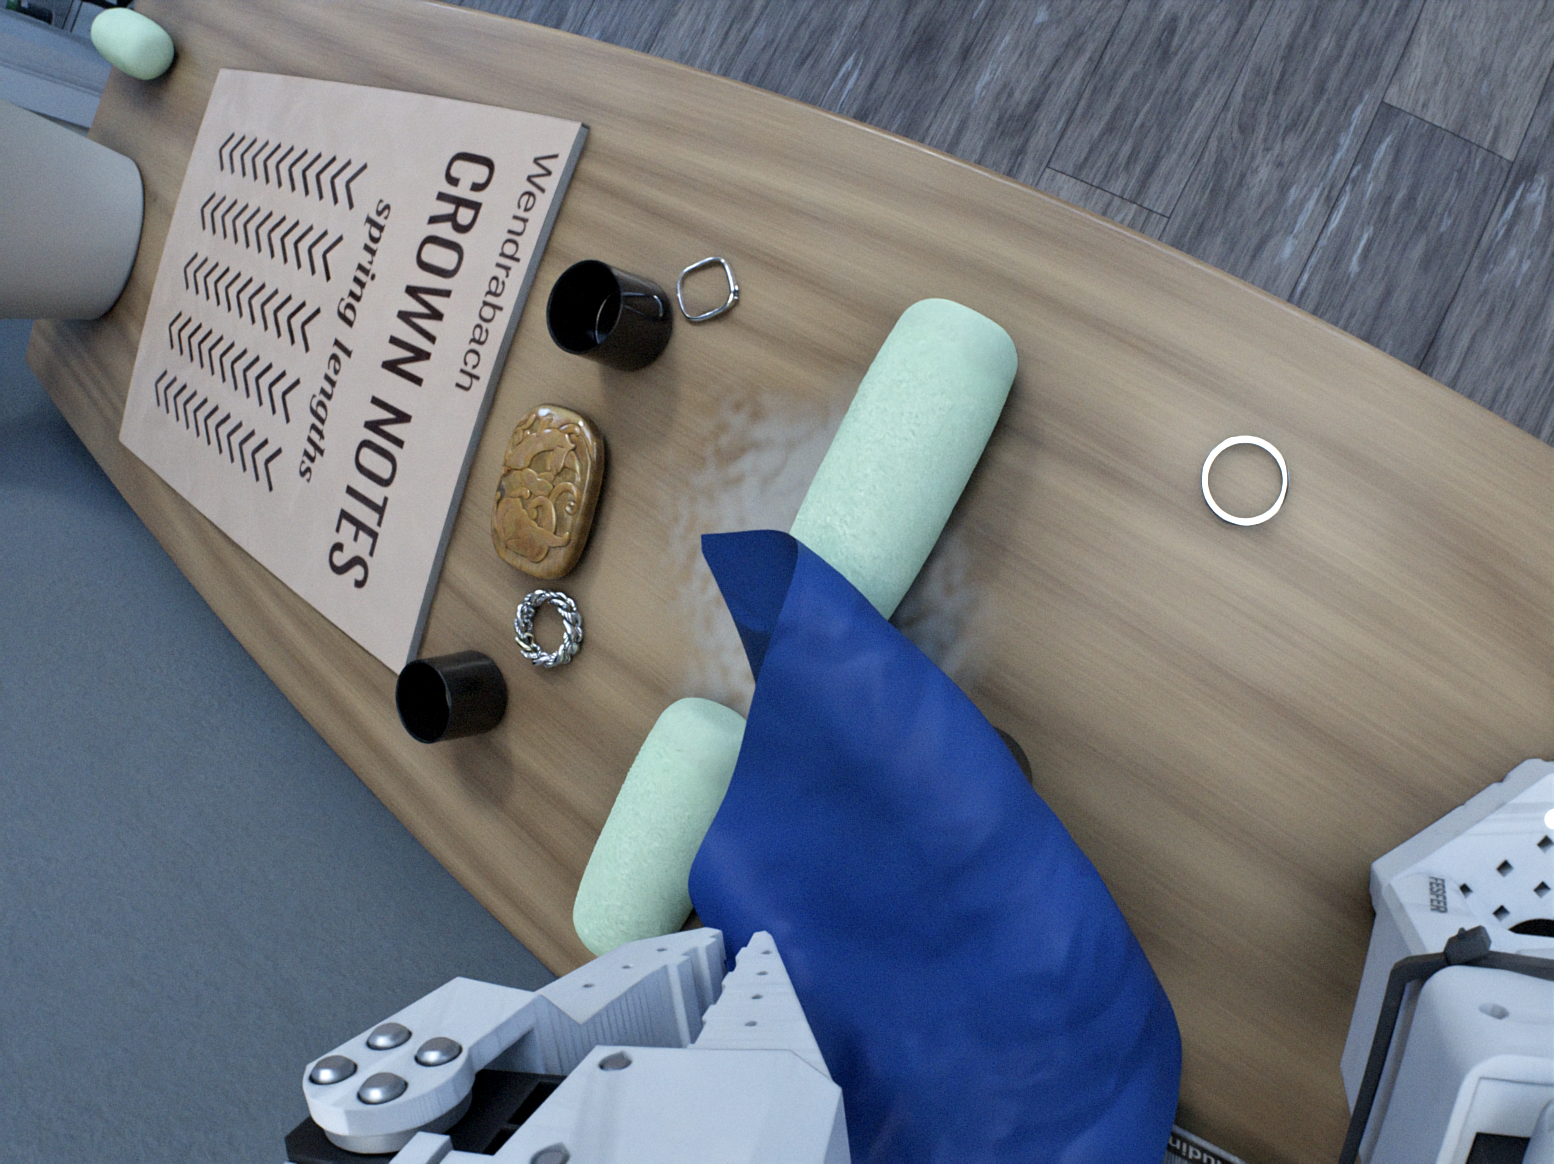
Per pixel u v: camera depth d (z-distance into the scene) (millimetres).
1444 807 180
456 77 315
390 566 324
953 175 231
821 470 220
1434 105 765
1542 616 170
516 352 300
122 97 455
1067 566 221
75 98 1231
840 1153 98
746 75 1129
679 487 272
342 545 337
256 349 365
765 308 258
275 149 362
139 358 420
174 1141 192
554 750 296
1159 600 211
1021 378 225
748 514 261
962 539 234
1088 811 220
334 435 338
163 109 427
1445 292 775
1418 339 791
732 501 263
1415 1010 122
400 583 321
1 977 201
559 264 292
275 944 272
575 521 276
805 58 1090
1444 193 768
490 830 311
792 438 255
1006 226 226
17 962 209
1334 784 192
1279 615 198
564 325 266
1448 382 779
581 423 275
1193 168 887
